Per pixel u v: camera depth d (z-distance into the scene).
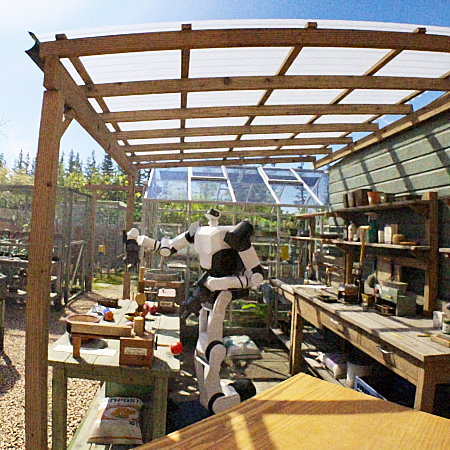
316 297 2.553
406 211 2.262
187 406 2.076
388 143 2.514
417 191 2.150
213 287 1.804
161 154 3.645
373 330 1.648
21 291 4.844
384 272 2.338
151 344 1.410
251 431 0.715
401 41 1.284
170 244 2.330
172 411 1.970
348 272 2.942
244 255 1.851
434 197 1.912
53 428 1.422
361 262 2.390
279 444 0.660
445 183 1.865
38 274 1.282
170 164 4.101
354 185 3.071
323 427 0.717
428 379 1.242
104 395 2.054
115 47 1.331
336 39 1.295
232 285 1.853
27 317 1.266
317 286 3.290
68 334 1.710
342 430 0.698
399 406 0.782
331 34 1.299
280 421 0.755
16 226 6.911
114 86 1.800
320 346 3.100
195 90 1.788
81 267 6.655
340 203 3.368
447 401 1.640
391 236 2.219
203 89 1.779
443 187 1.888
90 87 1.806
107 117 2.267
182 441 0.676
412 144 2.209
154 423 1.407
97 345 1.632
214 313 1.930
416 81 1.732
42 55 1.342
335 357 2.550
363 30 1.295
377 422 0.717
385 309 1.977
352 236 2.789
